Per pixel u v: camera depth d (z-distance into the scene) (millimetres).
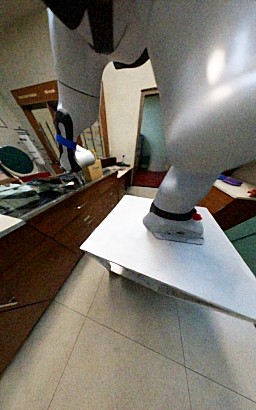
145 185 2770
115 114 1646
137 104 1484
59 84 214
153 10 94
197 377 430
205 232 324
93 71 194
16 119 2155
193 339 516
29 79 1604
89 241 294
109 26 127
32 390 407
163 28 95
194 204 211
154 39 106
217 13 75
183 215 237
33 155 2392
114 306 626
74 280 751
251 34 71
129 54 167
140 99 1454
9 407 380
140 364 456
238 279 207
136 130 1735
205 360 464
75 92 216
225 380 424
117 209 452
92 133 1934
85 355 477
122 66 202
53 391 406
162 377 430
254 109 62
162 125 3346
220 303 174
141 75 1272
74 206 590
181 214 235
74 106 237
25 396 397
